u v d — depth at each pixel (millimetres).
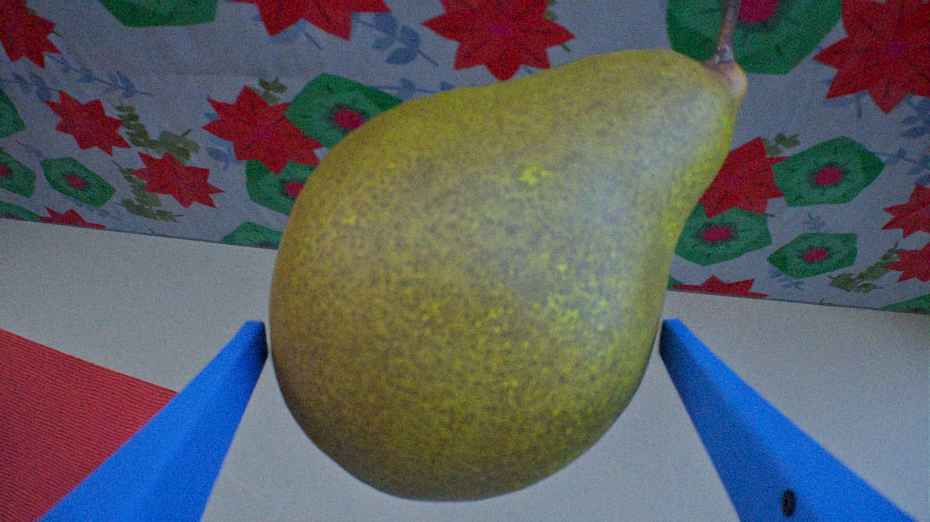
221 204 437
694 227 401
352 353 94
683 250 428
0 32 286
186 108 343
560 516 400
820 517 63
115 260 481
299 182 403
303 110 339
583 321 95
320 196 102
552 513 401
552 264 93
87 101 341
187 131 363
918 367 453
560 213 94
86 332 449
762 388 445
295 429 423
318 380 100
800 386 446
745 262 433
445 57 295
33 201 462
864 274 429
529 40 280
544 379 94
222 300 468
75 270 475
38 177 426
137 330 453
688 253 431
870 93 274
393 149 100
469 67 300
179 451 77
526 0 260
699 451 422
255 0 270
